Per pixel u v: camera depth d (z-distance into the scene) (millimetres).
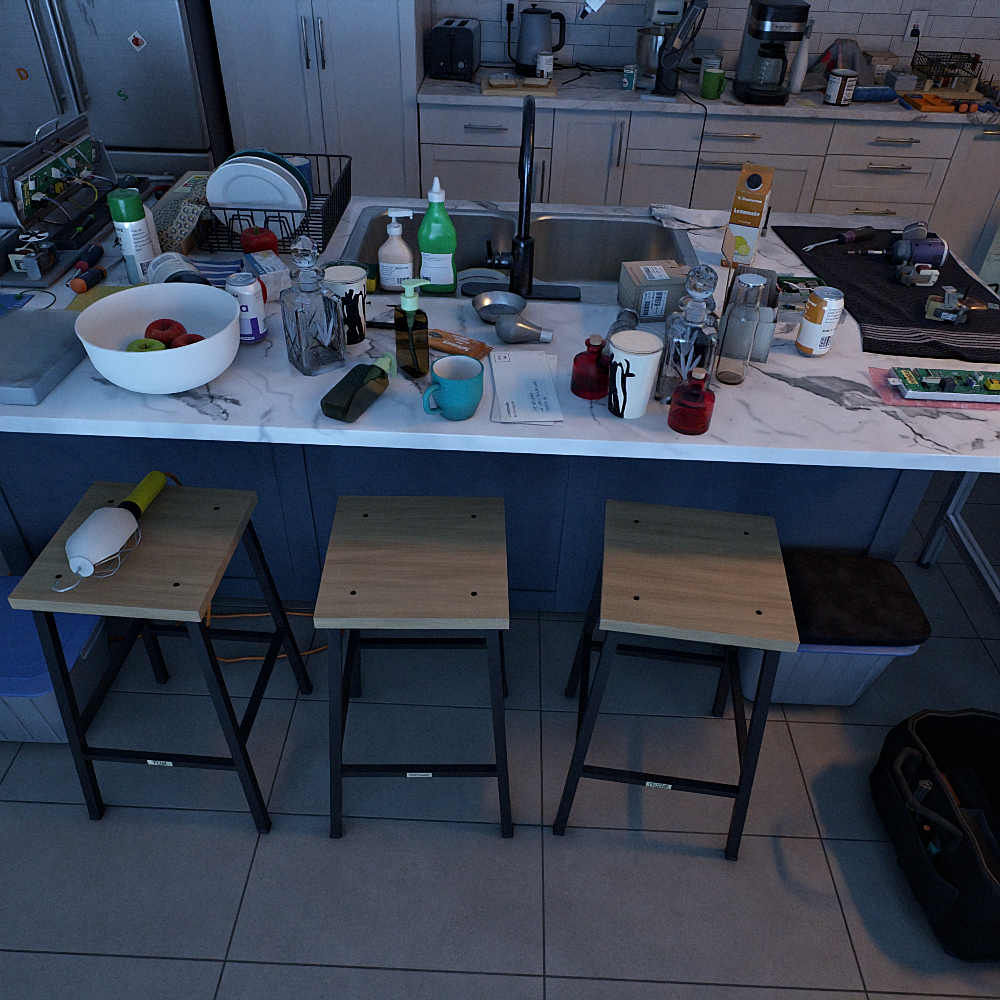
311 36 3060
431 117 3223
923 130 3191
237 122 3261
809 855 1746
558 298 1732
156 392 1346
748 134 3189
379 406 1391
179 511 1569
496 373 1479
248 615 2235
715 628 1369
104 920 1603
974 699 2083
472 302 1645
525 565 2185
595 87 3301
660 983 1541
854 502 2012
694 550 1520
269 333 1586
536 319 1664
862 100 3208
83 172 2055
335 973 1539
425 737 1951
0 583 1955
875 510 2026
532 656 2155
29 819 1763
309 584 2245
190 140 3095
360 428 1338
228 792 1825
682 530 1564
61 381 1427
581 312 1694
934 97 3266
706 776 1889
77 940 1573
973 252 3495
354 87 3174
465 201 2204
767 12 2948
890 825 1715
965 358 1568
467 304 1710
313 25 3039
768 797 1851
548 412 1380
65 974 1526
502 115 3210
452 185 3395
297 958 1558
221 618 2231
